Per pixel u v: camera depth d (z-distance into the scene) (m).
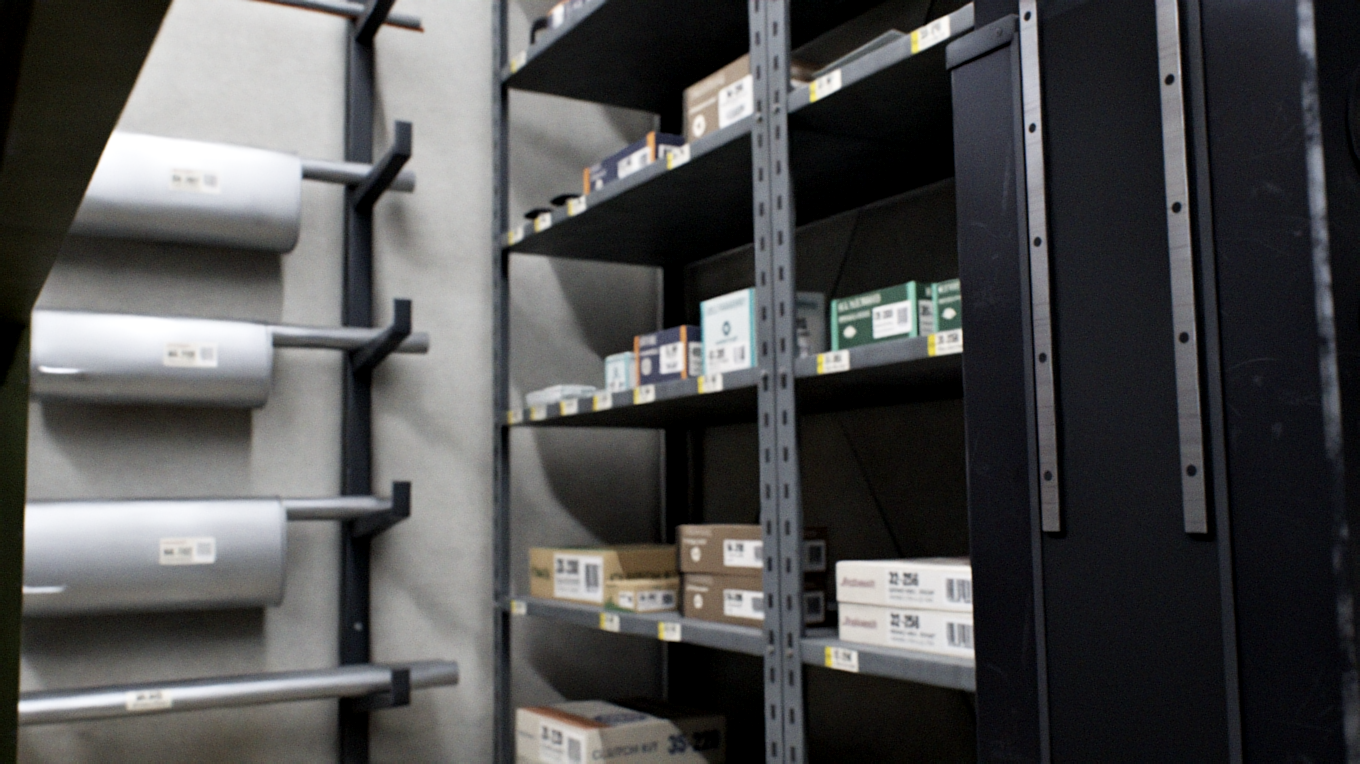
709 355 1.901
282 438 2.476
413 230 2.654
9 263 0.708
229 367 2.281
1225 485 0.534
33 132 0.465
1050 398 0.617
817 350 1.843
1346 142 0.517
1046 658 0.617
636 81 2.601
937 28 1.442
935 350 1.426
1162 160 0.569
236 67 2.496
